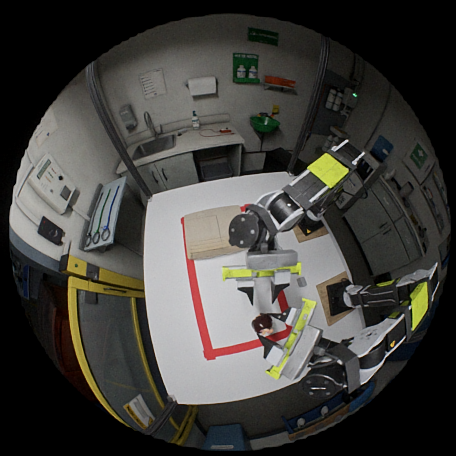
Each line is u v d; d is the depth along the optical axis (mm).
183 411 489
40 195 212
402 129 450
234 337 439
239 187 779
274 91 935
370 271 1259
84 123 419
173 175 1129
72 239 428
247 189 772
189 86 708
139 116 869
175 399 281
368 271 1289
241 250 583
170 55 448
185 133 1071
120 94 591
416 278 116
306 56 497
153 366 609
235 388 330
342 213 1716
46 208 263
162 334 433
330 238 626
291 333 208
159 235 639
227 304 500
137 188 1106
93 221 569
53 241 292
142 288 884
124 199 1012
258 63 650
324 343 164
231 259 586
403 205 699
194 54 500
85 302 370
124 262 864
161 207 719
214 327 457
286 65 649
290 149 1693
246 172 1942
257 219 221
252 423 522
